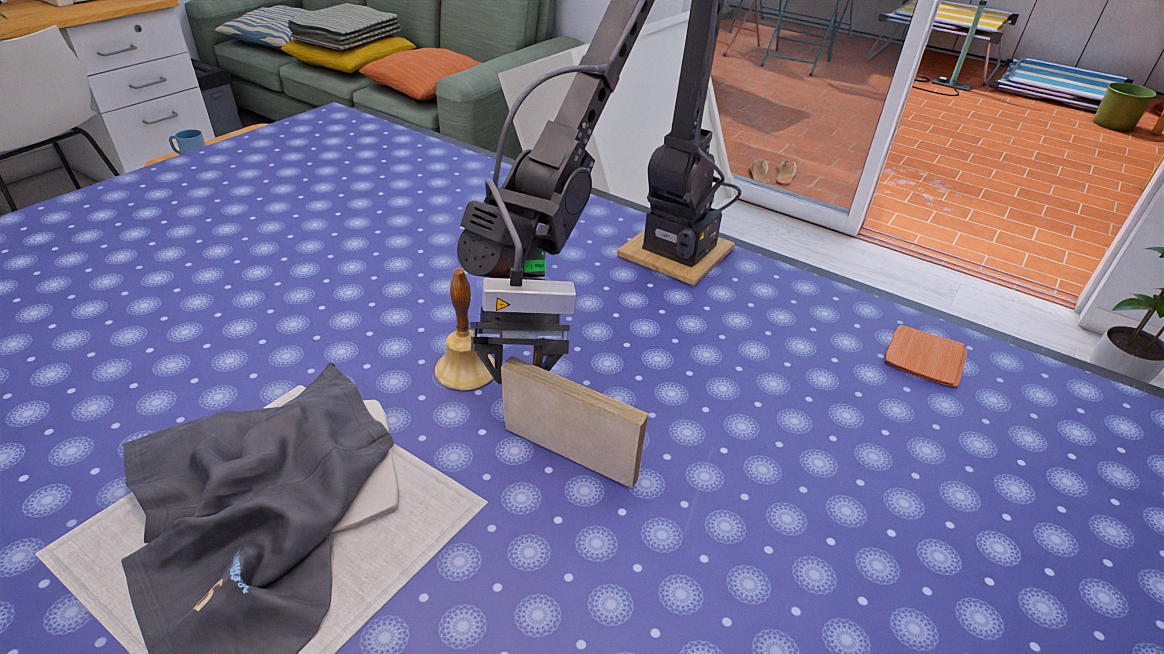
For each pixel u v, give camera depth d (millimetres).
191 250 1128
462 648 640
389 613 664
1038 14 4799
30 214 1192
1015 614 692
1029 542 760
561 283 697
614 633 658
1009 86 4570
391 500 748
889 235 3052
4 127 2222
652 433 860
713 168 1014
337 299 1044
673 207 1091
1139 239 2353
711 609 682
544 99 2327
